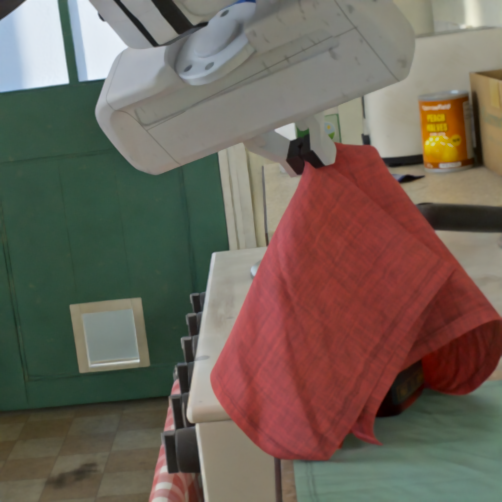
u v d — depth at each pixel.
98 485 3.015
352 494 0.664
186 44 0.705
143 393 3.605
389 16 0.640
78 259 3.563
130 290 3.561
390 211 0.746
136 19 0.632
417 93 1.742
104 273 3.561
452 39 1.729
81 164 3.507
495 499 0.629
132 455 3.188
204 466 0.897
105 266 3.557
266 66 0.671
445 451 0.703
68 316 3.600
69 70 3.451
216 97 0.695
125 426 3.420
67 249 3.561
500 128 1.535
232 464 0.894
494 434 0.717
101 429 3.423
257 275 0.744
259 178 3.437
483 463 0.677
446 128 1.651
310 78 0.665
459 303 0.721
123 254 3.543
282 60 0.664
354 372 0.713
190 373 1.111
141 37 0.643
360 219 0.722
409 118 1.750
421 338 0.744
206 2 0.620
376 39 0.634
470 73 1.684
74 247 3.557
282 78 0.671
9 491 3.056
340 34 0.637
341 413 0.705
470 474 0.665
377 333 0.721
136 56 0.719
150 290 3.554
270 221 1.495
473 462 0.681
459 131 1.652
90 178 3.512
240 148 3.413
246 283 1.247
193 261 3.515
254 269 1.280
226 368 0.751
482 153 1.670
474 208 0.869
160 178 3.486
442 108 1.647
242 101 0.691
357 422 0.723
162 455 1.170
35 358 3.638
